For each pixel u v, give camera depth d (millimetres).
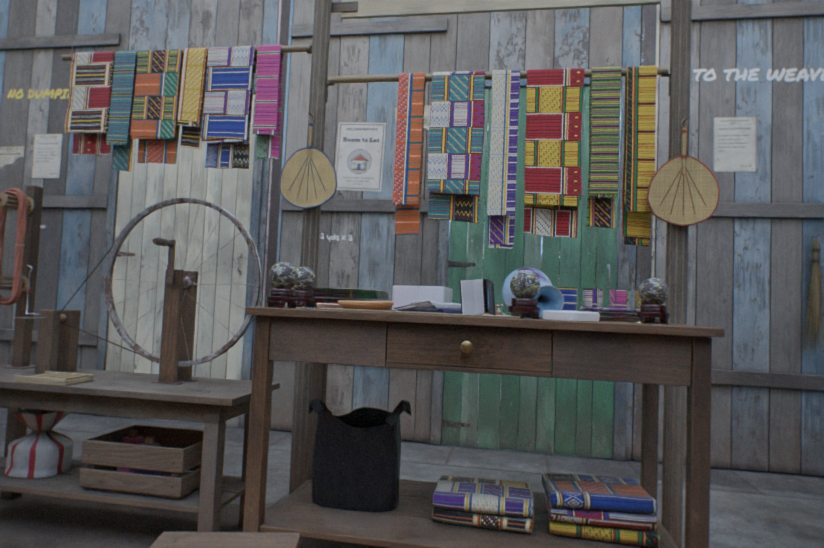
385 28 3439
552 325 1379
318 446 1678
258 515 1501
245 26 3627
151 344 3598
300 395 2102
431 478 2626
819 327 2922
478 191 2035
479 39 3360
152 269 3628
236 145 2250
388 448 1647
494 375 3220
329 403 3384
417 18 3434
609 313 1646
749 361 3004
